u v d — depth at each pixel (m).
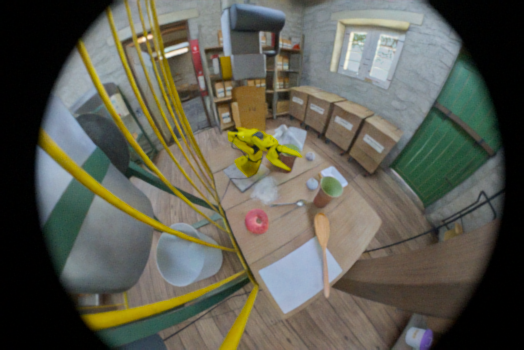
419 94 0.511
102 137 0.145
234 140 0.446
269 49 1.303
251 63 0.302
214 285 0.113
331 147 1.723
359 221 0.384
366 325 0.308
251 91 0.392
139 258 0.148
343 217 0.401
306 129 2.062
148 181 0.398
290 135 0.573
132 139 0.071
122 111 0.595
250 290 0.629
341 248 0.326
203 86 1.378
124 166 0.264
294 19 1.006
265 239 0.362
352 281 0.215
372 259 0.226
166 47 1.481
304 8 0.803
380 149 0.975
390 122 0.990
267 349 0.297
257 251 0.335
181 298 0.052
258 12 0.141
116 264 0.082
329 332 0.353
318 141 1.811
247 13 0.136
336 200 0.452
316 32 1.080
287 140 0.588
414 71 0.413
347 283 0.240
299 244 0.348
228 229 0.427
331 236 0.358
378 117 1.053
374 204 1.066
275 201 0.454
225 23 0.171
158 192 1.141
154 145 1.592
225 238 0.890
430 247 0.075
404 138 0.945
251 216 0.386
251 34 0.228
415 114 0.671
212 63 1.243
